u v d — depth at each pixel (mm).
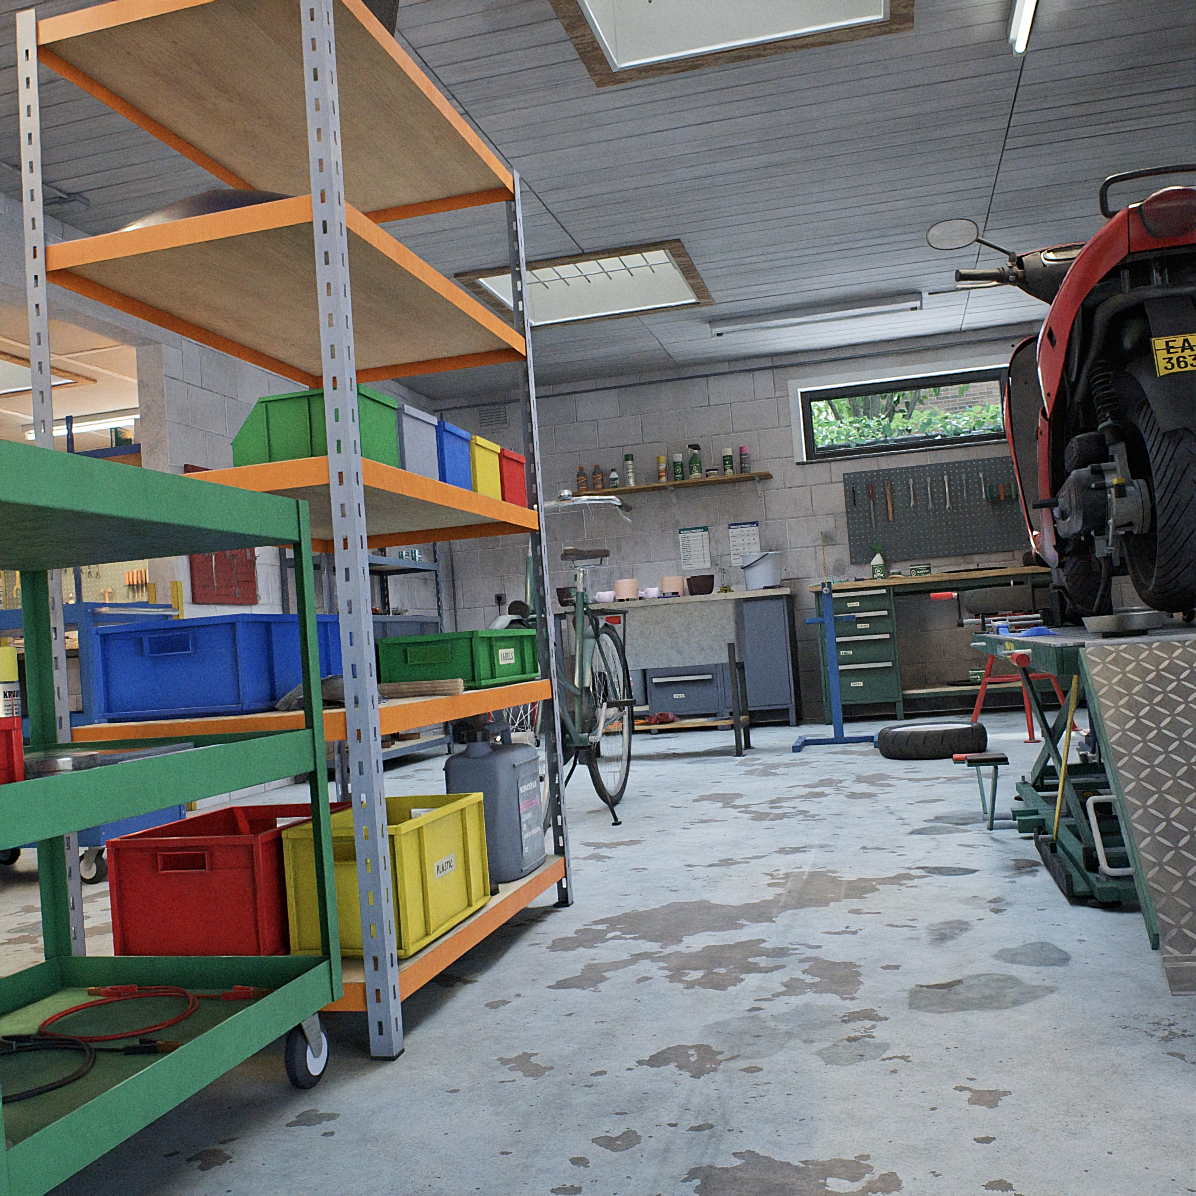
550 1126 1495
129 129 3985
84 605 3530
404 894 1921
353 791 1810
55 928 1852
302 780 6305
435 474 2211
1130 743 1850
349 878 1956
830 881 2821
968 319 7475
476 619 8577
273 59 2168
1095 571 3311
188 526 1460
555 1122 1506
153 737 1809
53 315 4830
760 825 3727
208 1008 1673
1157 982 1861
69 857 1932
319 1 1849
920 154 4746
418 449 2142
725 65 3879
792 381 8035
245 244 2017
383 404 2004
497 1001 2057
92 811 1234
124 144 4096
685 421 8236
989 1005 1824
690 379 8226
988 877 2722
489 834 2509
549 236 5392
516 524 2849
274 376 6375
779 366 8039
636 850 3454
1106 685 1957
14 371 7318
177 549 1713
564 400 8446
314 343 2678
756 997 1965
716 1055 1706
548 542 8461
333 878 1734
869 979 2013
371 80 2281
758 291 6528
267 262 2116
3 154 4083
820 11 3658
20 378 7306
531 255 5637
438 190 2857
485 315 2542
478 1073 1706
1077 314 2535
